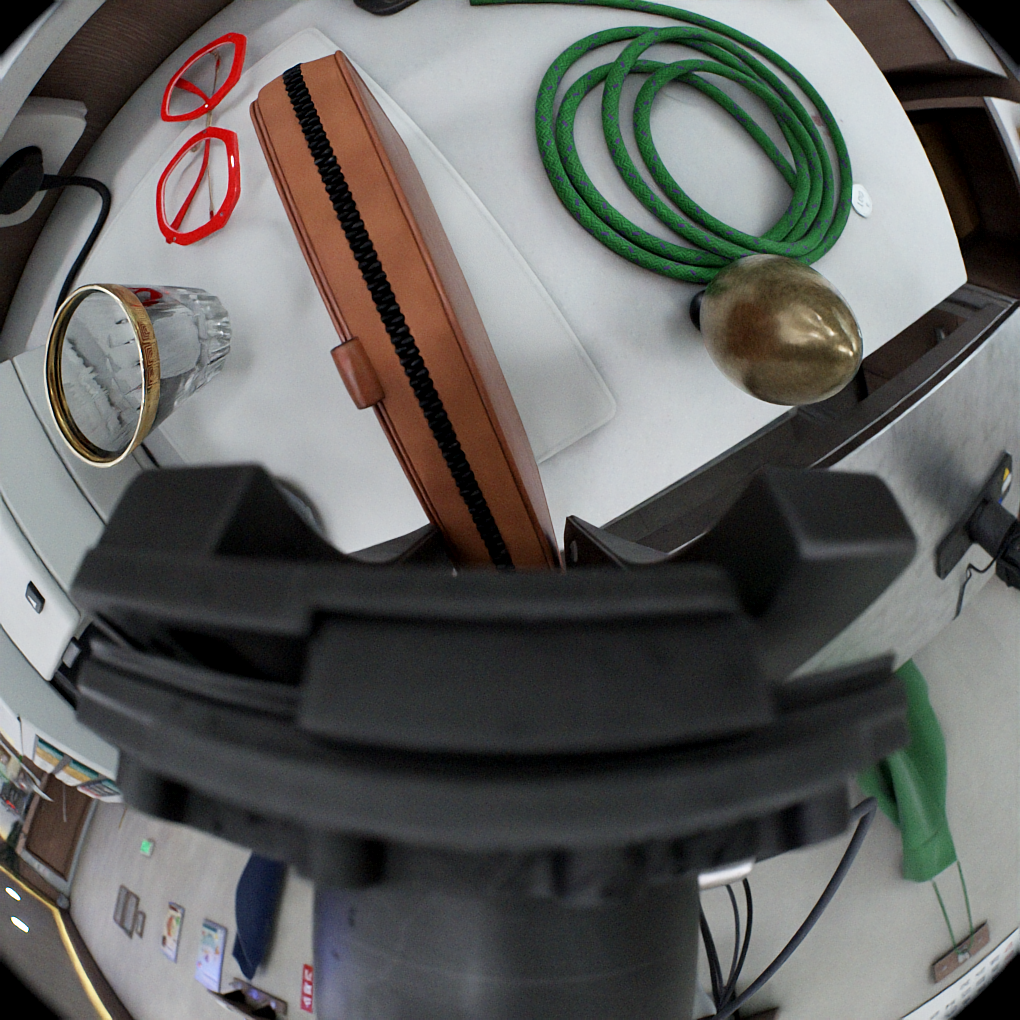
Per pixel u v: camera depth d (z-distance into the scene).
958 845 0.263
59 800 2.666
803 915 0.425
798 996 0.243
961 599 0.385
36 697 0.178
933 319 0.572
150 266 0.169
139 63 0.073
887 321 0.201
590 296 0.205
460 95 0.148
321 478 0.243
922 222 0.156
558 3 0.111
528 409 0.229
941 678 0.587
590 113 0.154
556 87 0.142
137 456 0.218
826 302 0.108
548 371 0.220
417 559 0.097
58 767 0.227
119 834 2.207
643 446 0.246
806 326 0.113
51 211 0.124
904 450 0.269
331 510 0.253
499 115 0.155
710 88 0.133
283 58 0.116
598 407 0.230
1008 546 0.237
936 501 0.297
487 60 0.136
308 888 1.127
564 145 0.159
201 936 0.951
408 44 0.126
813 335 0.112
